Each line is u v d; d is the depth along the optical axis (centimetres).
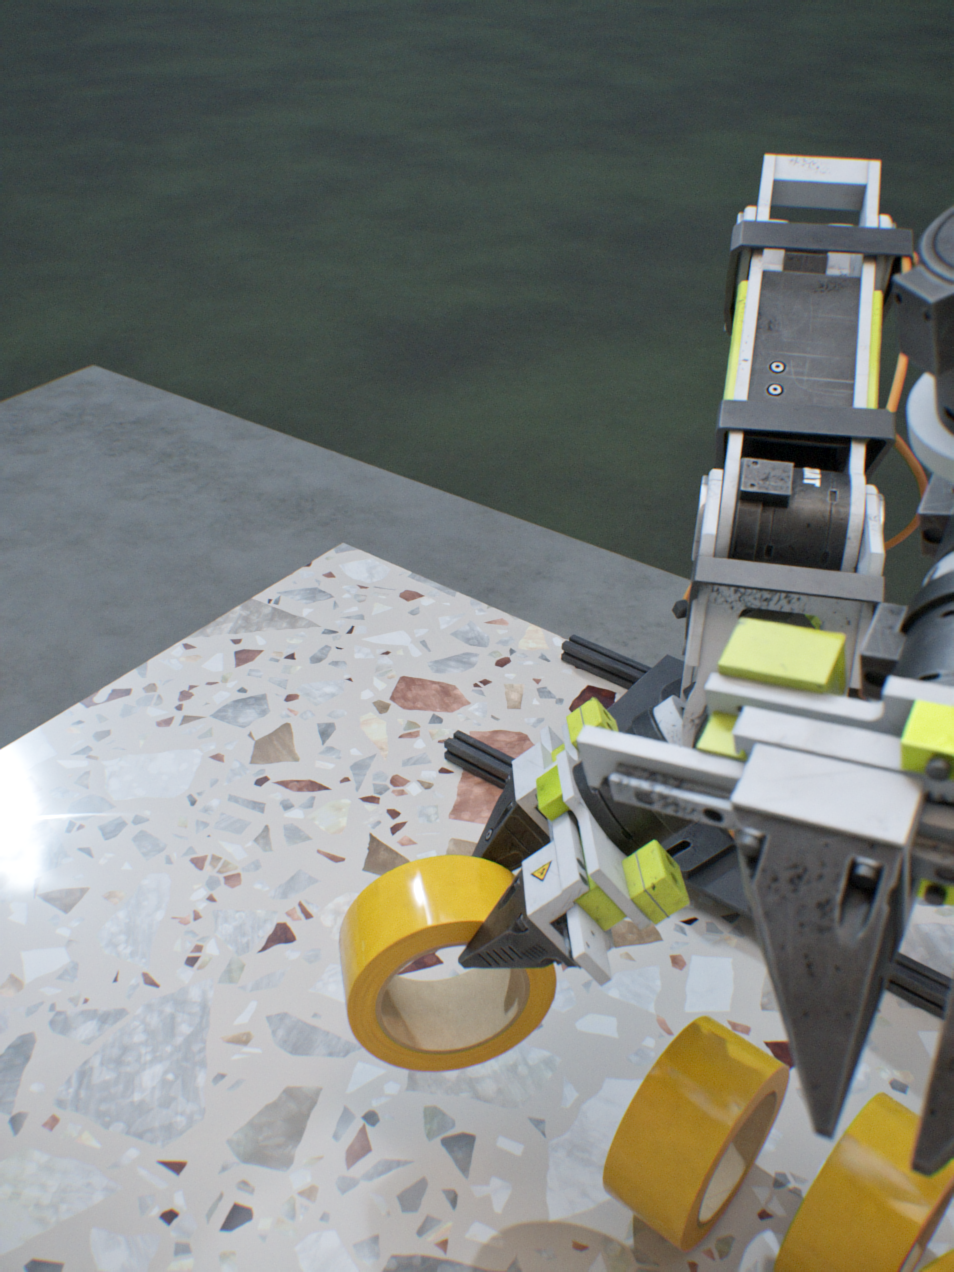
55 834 91.2
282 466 315.6
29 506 297.9
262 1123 71.6
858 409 56.8
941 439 32.5
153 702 104.2
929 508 37.5
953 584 32.1
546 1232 66.3
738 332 60.3
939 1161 24.6
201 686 106.1
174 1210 67.2
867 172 65.7
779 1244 65.7
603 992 79.4
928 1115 25.0
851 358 59.0
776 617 56.0
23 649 248.9
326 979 80.2
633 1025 77.3
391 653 110.2
